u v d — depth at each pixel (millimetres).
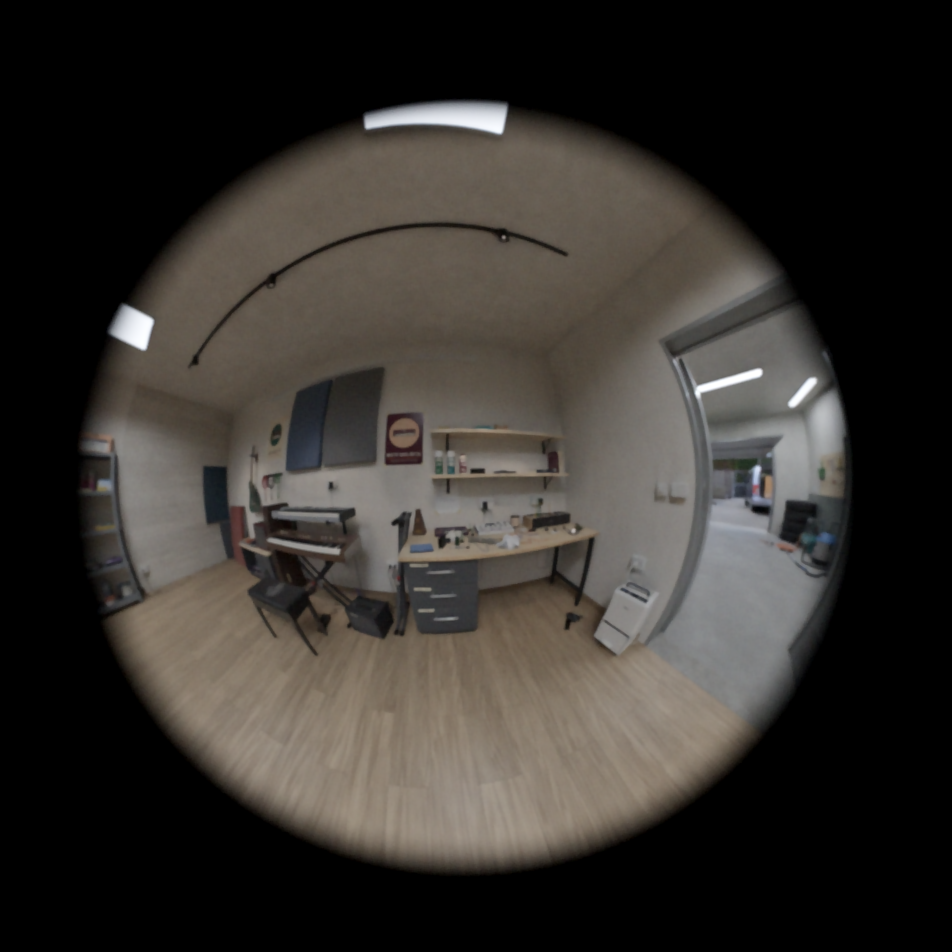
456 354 1535
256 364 606
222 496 918
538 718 259
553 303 803
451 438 1635
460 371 1610
